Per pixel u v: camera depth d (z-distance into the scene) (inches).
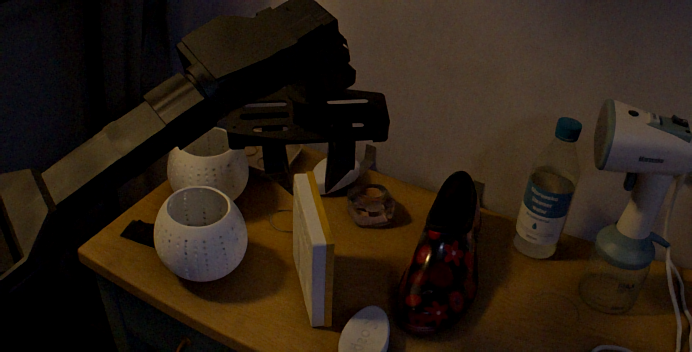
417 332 26.52
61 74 29.93
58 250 11.68
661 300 33.52
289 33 16.87
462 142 37.29
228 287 25.90
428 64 35.82
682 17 32.26
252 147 36.32
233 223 25.48
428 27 34.98
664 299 33.66
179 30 38.39
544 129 36.00
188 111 14.61
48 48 28.79
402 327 27.17
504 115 36.13
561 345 28.69
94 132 28.24
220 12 37.21
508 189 37.93
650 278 35.17
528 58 34.60
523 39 34.25
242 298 25.61
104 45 31.44
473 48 34.96
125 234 26.21
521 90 35.37
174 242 23.50
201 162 28.31
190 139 14.98
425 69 35.97
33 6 27.05
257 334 24.05
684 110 34.10
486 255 33.67
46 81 29.20
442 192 33.27
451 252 29.46
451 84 36.02
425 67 35.92
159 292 24.01
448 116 36.82
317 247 23.58
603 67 34.02
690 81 33.44
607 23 33.10
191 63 15.60
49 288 40.41
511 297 31.05
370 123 21.38
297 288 27.38
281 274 27.86
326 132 20.47
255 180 33.80
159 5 34.75
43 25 28.08
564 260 34.95
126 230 26.47
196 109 14.82
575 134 31.94
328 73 18.60
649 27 32.77
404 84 36.57
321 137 20.24
